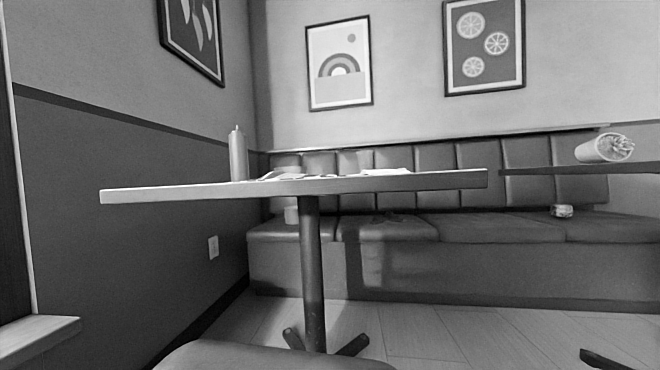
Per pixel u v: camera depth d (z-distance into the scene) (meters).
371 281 1.074
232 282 1.214
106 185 0.612
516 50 1.292
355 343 0.816
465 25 1.333
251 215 1.481
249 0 1.579
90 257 0.567
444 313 1.012
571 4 1.243
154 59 0.785
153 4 0.791
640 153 1.224
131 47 0.702
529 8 1.280
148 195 0.367
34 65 0.481
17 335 0.395
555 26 1.262
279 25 1.550
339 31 1.467
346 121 1.503
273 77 1.578
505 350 0.786
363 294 1.145
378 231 1.030
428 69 1.394
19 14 0.462
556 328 0.880
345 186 0.307
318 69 1.506
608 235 0.866
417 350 0.808
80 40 0.567
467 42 1.336
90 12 0.593
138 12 0.732
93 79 0.592
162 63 0.818
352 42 1.456
